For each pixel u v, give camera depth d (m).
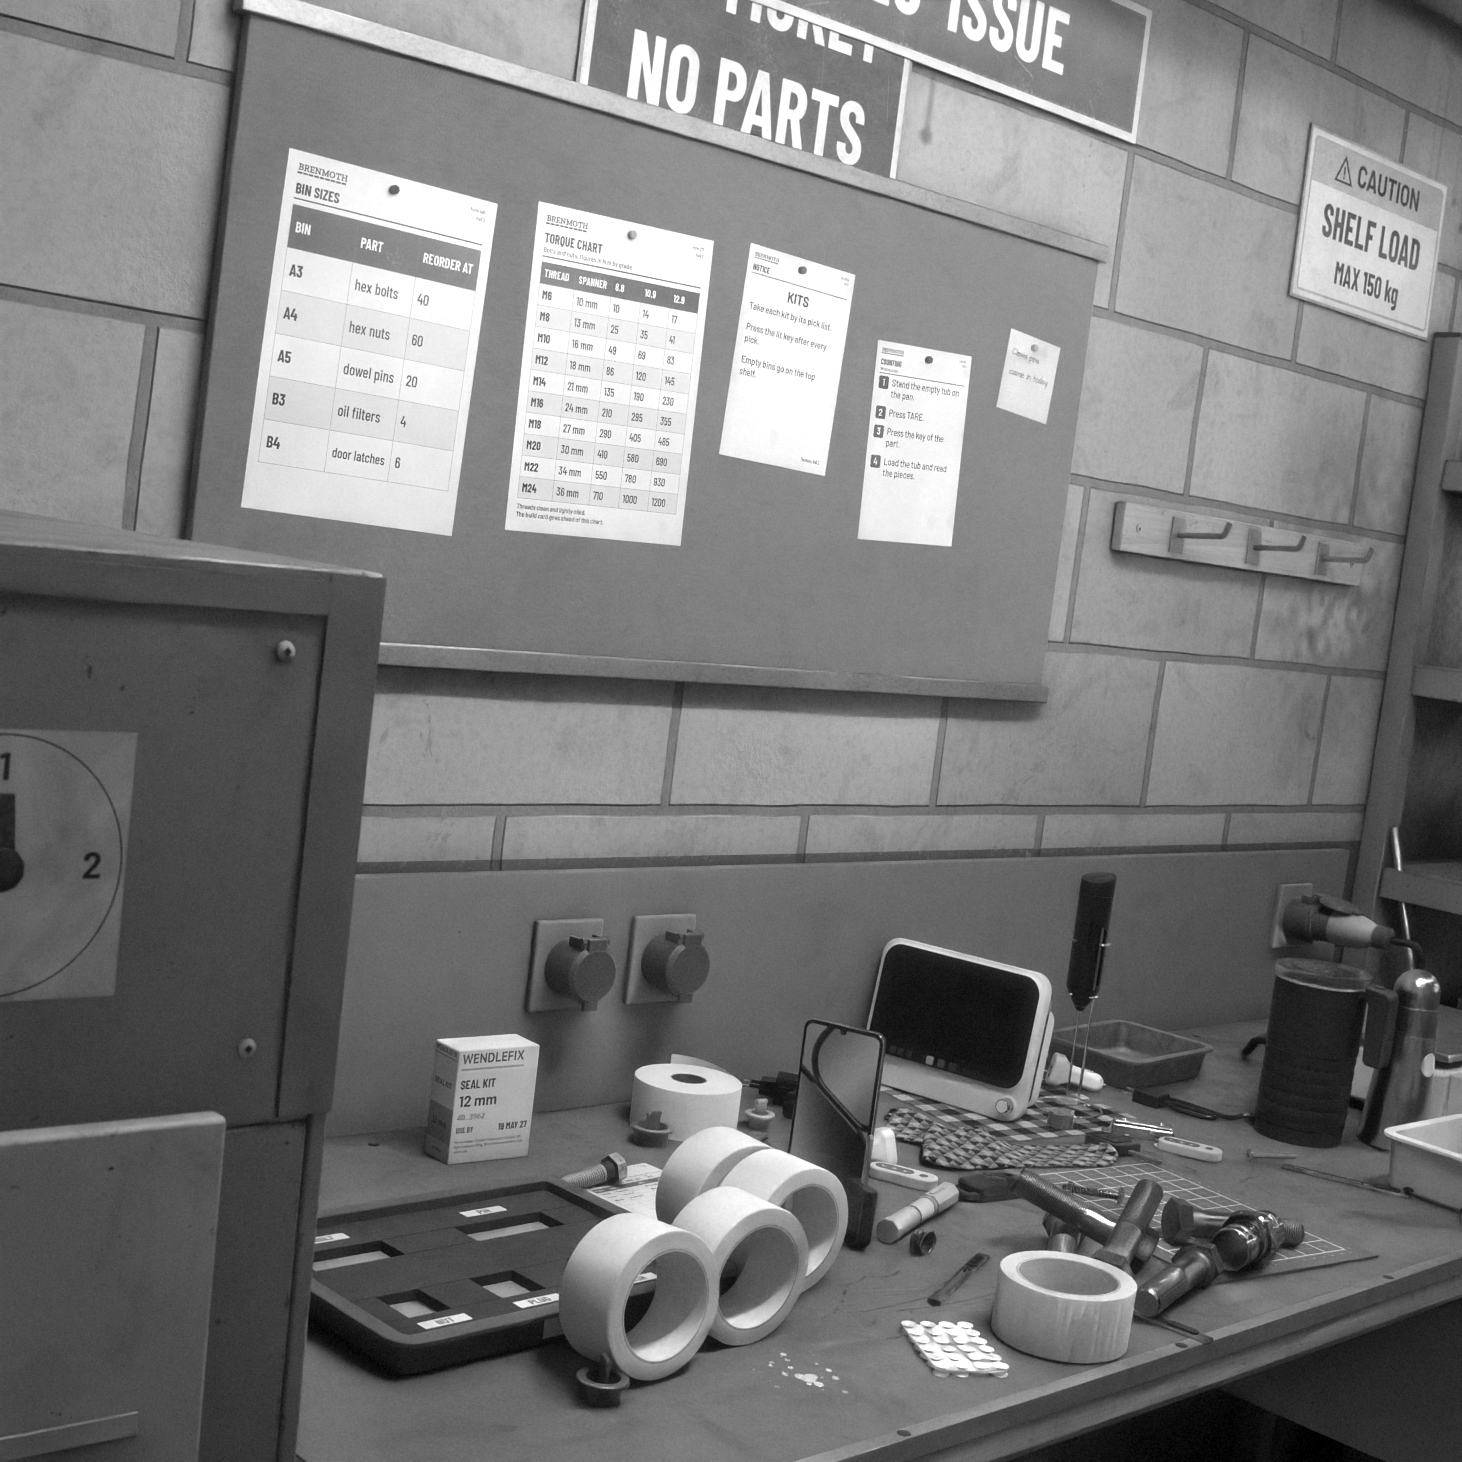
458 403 1.779
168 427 1.615
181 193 1.590
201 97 1.587
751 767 2.111
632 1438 1.279
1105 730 2.508
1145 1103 2.272
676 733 2.034
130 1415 0.918
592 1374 1.339
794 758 2.151
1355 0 2.639
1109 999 2.570
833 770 2.194
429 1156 1.791
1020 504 2.309
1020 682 2.358
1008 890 2.397
